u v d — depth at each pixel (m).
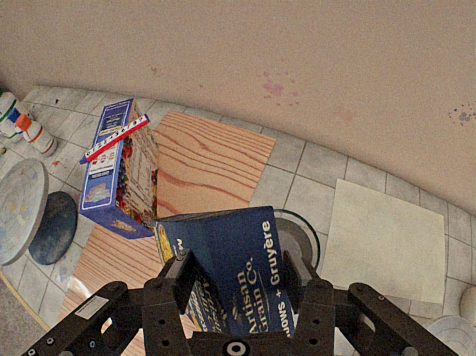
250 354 0.053
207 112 0.463
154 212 0.351
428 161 0.367
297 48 0.272
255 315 0.111
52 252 0.291
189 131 0.437
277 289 0.121
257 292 0.113
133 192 0.275
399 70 0.242
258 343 0.058
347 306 0.084
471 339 0.205
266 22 0.245
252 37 0.274
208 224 0.098
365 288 0.085
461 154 0.311
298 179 0.416
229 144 0.431
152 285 0.078
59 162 0.382
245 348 0.055
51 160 0.382
